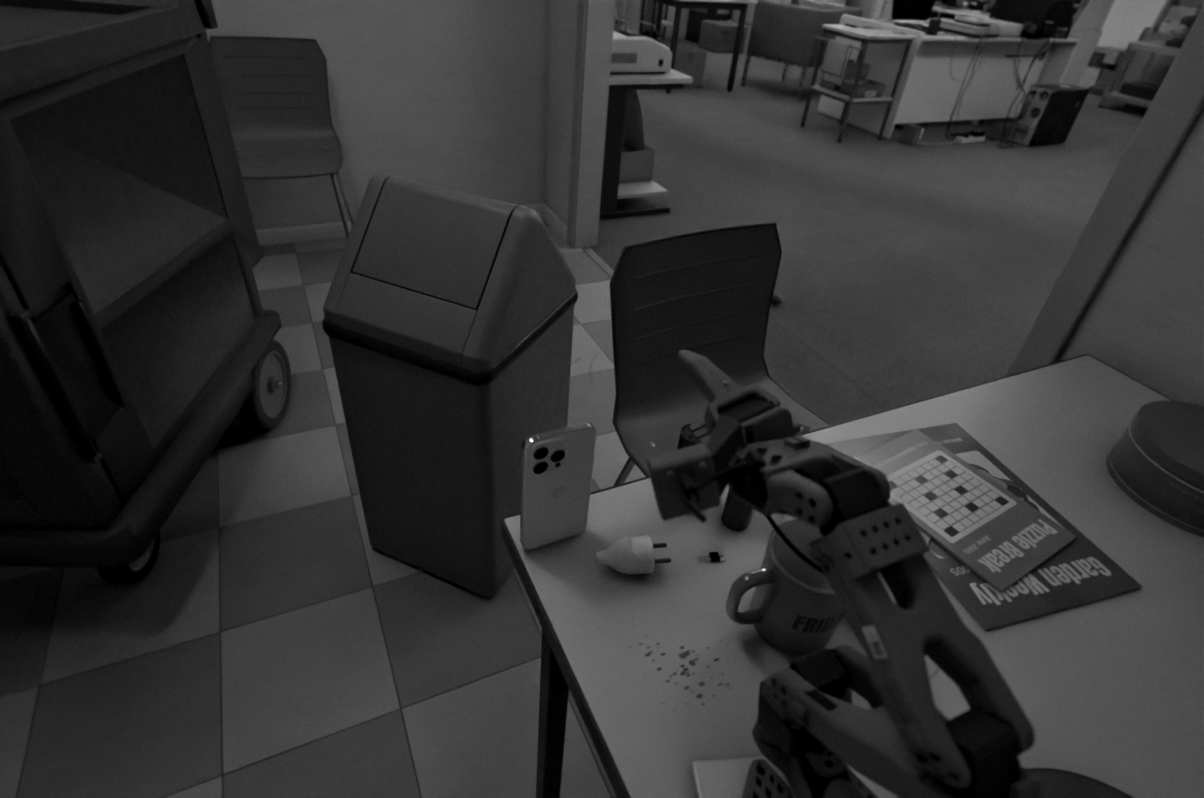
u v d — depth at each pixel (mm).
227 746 1190
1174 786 522
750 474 397
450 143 2922
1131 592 679
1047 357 1162
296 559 1529
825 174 4247
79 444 1099
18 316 953
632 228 3281
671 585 642
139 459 1271
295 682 1294
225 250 1576
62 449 1072
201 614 1398
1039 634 628
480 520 1322
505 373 1174
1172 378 1012
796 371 2336
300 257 2759
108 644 1328
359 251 1183
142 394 1278
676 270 1220
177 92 1355
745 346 1388
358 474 1416
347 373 1248
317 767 1173
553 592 626
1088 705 573
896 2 6038
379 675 1318
